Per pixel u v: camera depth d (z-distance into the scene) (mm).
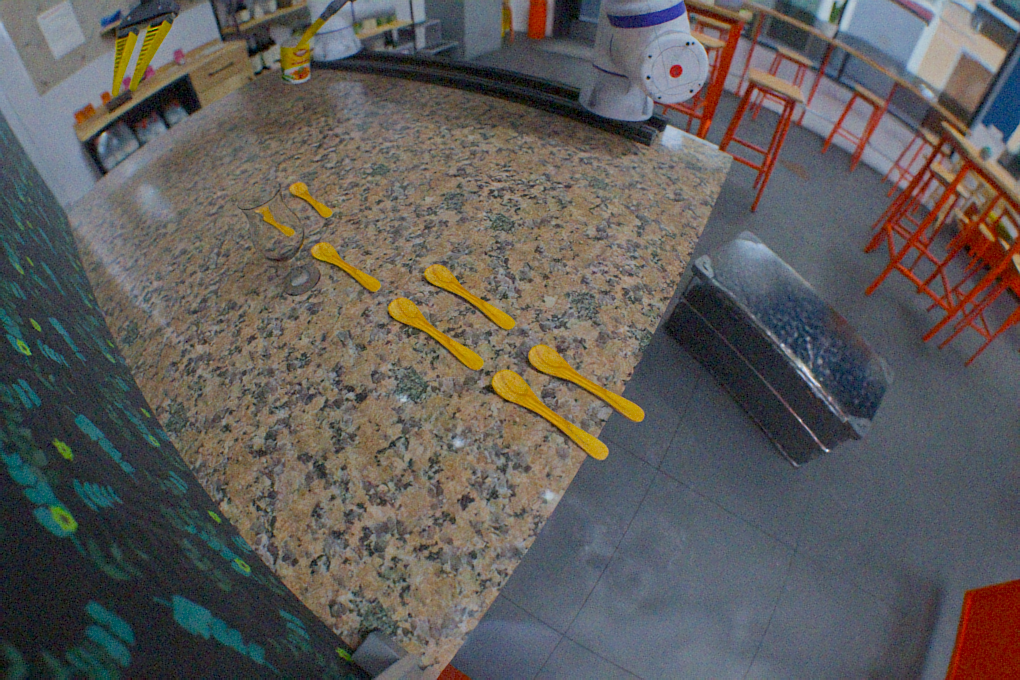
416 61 1157
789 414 1126
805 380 1012
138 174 894
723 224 1911
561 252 644
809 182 2318
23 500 105
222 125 1015
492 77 1072
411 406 491
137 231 715
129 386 445
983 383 1381
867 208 2245
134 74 337
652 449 1242
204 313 570
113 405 337
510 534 410
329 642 310
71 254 594
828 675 777
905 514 1045
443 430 474
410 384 507
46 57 820
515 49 3538
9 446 117
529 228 676
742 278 1201
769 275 1219
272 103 1076
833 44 2110
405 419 481
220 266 631
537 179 763
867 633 827
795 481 1163
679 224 702
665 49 564
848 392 966
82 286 539
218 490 416
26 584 73
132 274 631
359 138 874
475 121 914
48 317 289
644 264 636
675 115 2698
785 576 989
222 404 481
